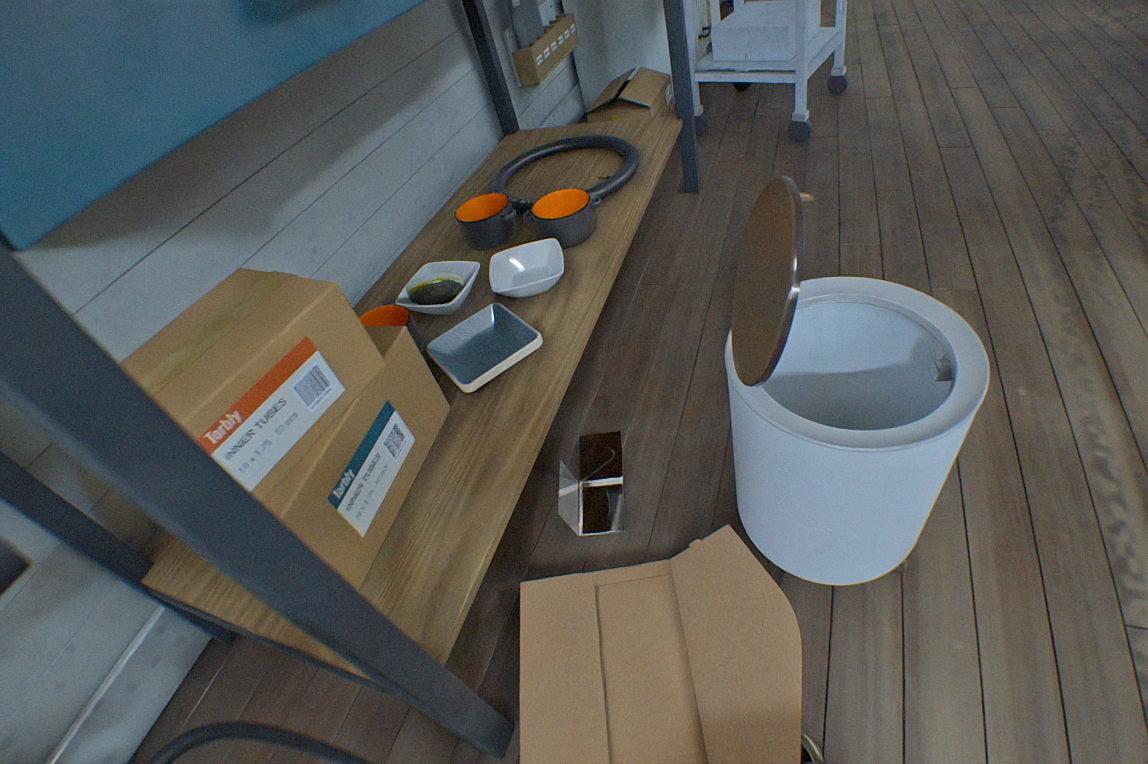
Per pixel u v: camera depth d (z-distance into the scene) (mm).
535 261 1078
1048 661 626
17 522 661
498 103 1594
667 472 958
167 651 842
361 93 1161
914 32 2169
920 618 700
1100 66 1655
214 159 878
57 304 238
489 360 916
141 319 795
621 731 678
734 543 731
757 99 1986
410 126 1314
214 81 296
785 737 565
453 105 1462
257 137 947
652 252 1431
